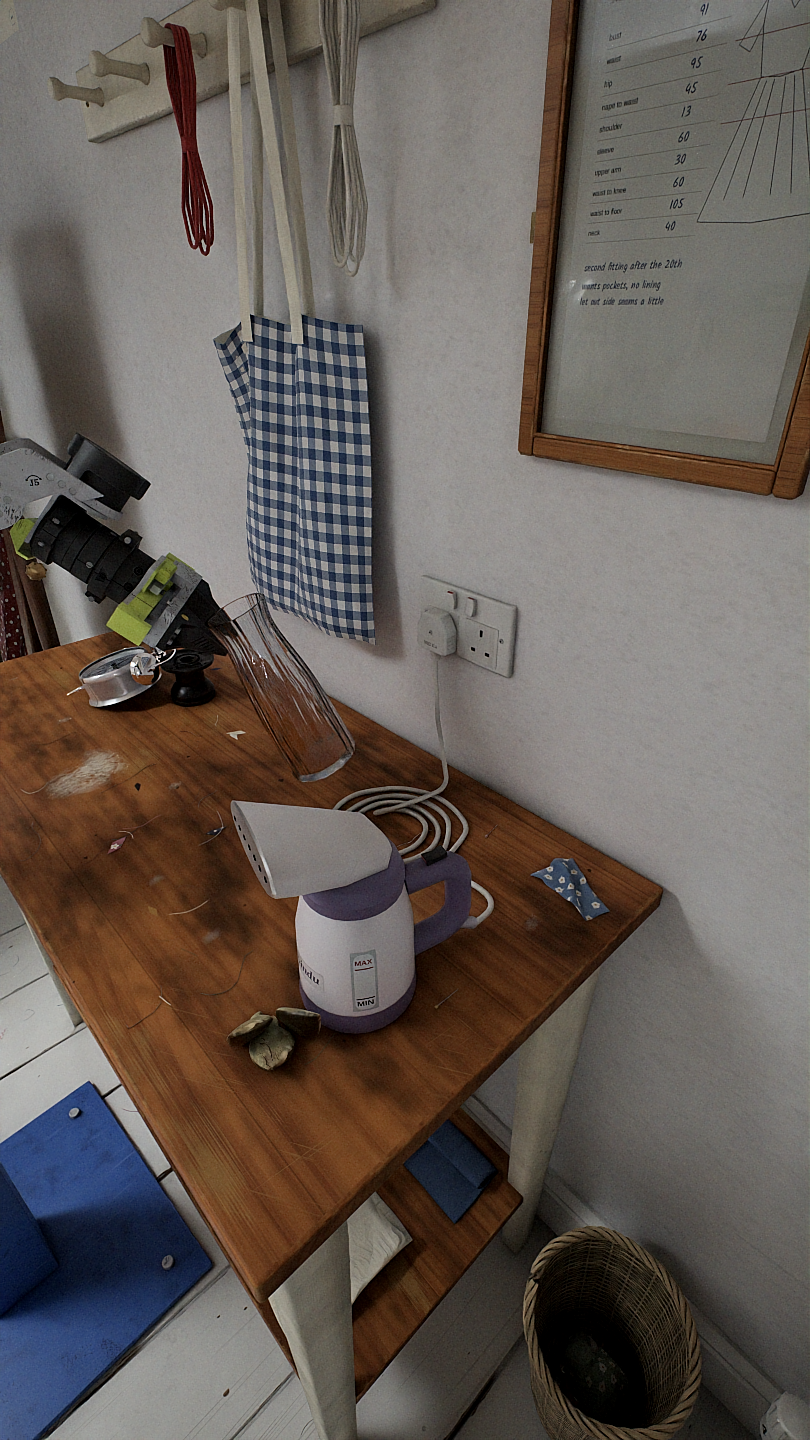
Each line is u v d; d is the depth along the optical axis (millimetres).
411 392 738
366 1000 543
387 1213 991
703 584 577
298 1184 465
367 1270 910
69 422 1489
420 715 933
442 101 592
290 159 703
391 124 638
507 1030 567
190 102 759
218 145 822
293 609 964
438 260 654
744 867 645
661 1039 812
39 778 873
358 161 628
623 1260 933
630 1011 835
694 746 639
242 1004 588
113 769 891
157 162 924
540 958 631
